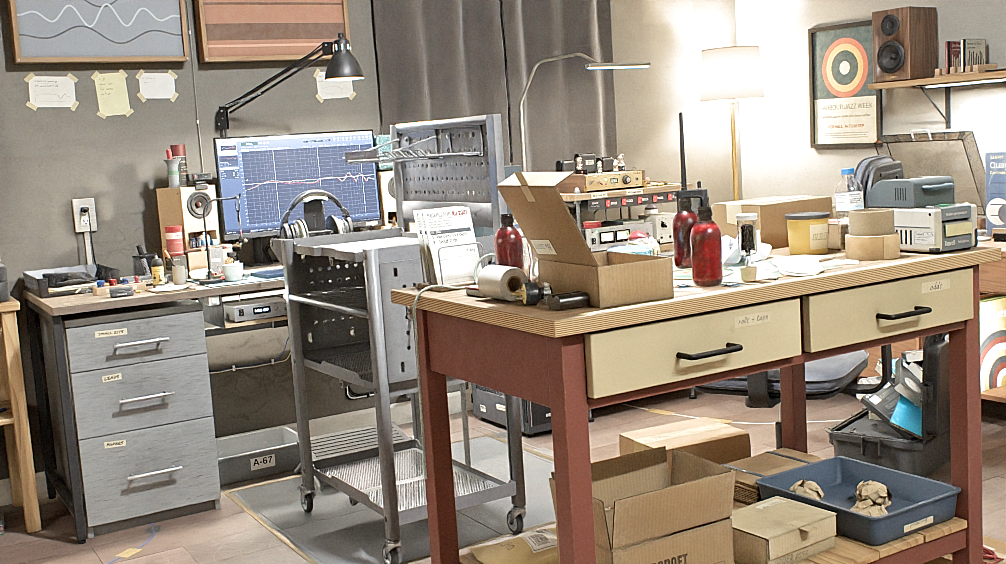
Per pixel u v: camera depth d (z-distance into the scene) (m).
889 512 2.376
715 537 2.019
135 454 3.459
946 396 3.424
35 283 3.545
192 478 3.558
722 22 5.360
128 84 3.953
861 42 4.753
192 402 3.541
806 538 2.149
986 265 3.838
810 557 2.165
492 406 4.450
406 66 4.435
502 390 1.945
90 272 3.901
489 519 3.362
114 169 3.949
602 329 1.747
